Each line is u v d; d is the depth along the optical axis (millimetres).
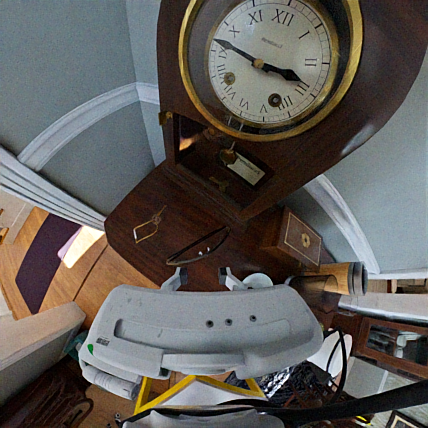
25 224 599
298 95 58
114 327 55
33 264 535
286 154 91
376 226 139
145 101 261
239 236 272
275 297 86
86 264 746
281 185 123
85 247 786
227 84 84
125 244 219
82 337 440
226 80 82
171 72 71
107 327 53
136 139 382
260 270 255
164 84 87
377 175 90
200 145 261
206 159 281
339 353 238
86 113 156
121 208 239
